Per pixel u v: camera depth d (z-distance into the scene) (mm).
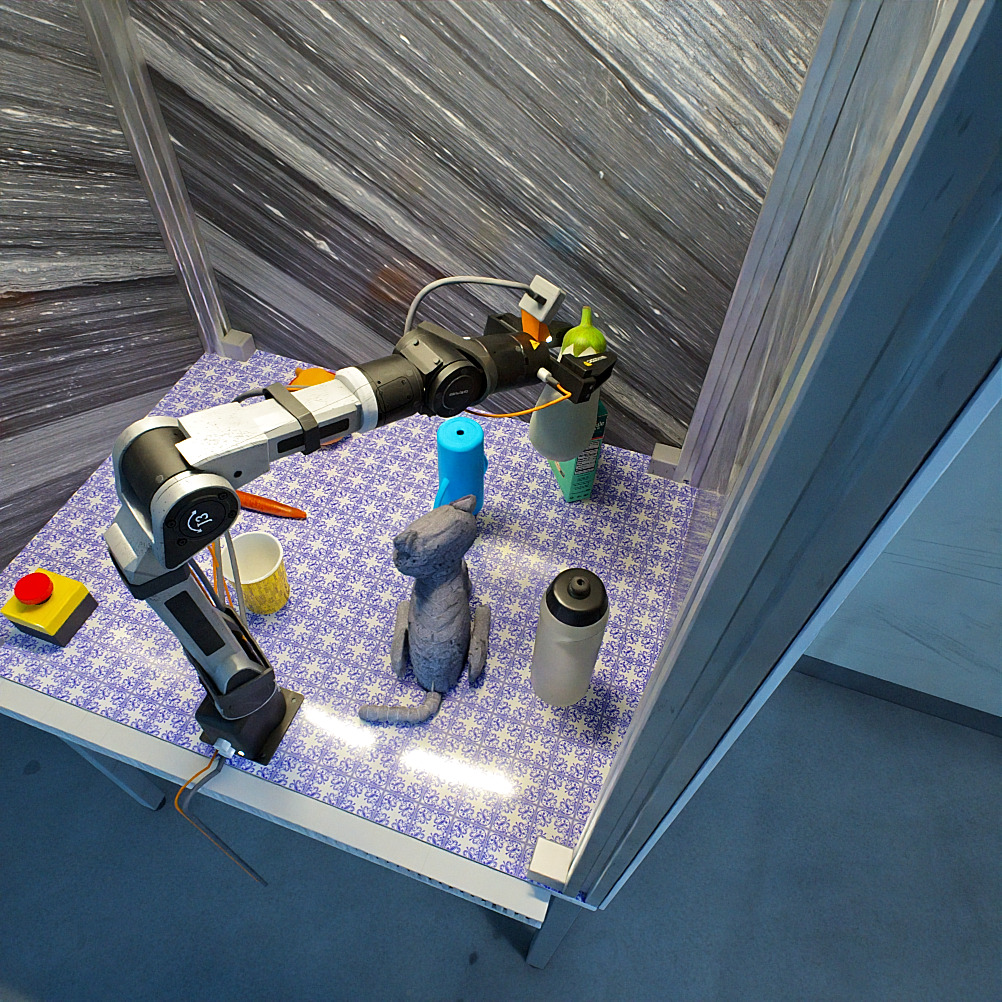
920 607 1401
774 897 1414
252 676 735
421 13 774
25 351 924
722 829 1487
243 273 1150
